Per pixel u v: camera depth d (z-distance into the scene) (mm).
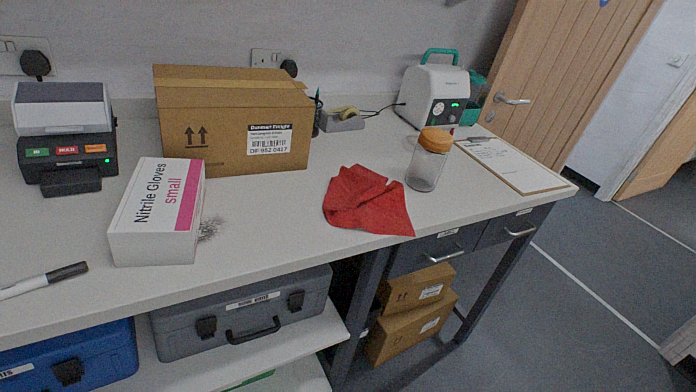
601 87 1759
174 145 717
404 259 871
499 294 1915
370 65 1237
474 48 1426
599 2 1384
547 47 1392
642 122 2716
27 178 664
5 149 748
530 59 1385
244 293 852
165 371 837
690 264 2491
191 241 567
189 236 560
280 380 1177
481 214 893
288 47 1063
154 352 868
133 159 802
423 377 1456
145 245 551
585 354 1699
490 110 1440
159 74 782
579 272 2193
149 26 869
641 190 3221
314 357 1263
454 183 983
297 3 1002
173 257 578
